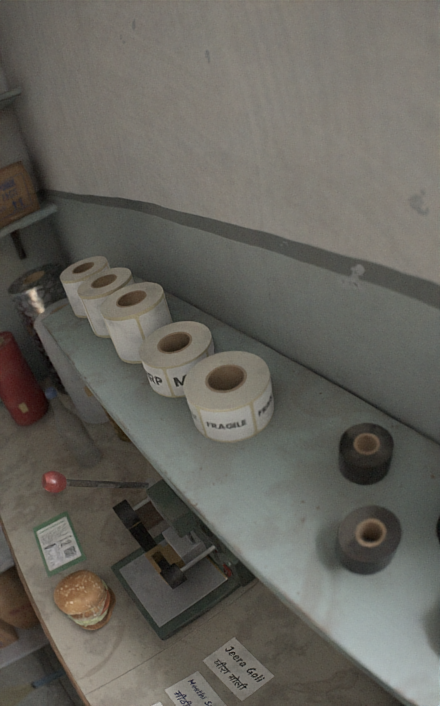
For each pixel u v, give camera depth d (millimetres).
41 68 702
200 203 517
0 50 883
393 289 335
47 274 1196
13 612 1218
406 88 216
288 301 475
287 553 317
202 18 314
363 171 294
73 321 736
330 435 410
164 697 561
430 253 282
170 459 431
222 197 472
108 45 465
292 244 417
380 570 278
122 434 1123
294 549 318
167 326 551
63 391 1372
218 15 298
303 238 399
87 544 888
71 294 710
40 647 1254
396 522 283
